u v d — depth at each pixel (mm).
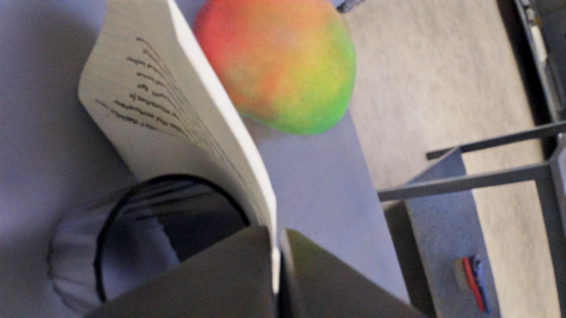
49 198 209
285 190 319
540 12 3748
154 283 64
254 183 129
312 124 276
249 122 308
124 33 235
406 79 2178
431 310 1978
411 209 1644
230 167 162
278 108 254
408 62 2226
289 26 232
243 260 79
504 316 2551
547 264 3303
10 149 200
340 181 361
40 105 214
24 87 209
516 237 2866
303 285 72
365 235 370
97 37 242
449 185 1451
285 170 322
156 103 238
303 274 77
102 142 234
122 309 55
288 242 93
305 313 62
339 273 80
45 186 209
